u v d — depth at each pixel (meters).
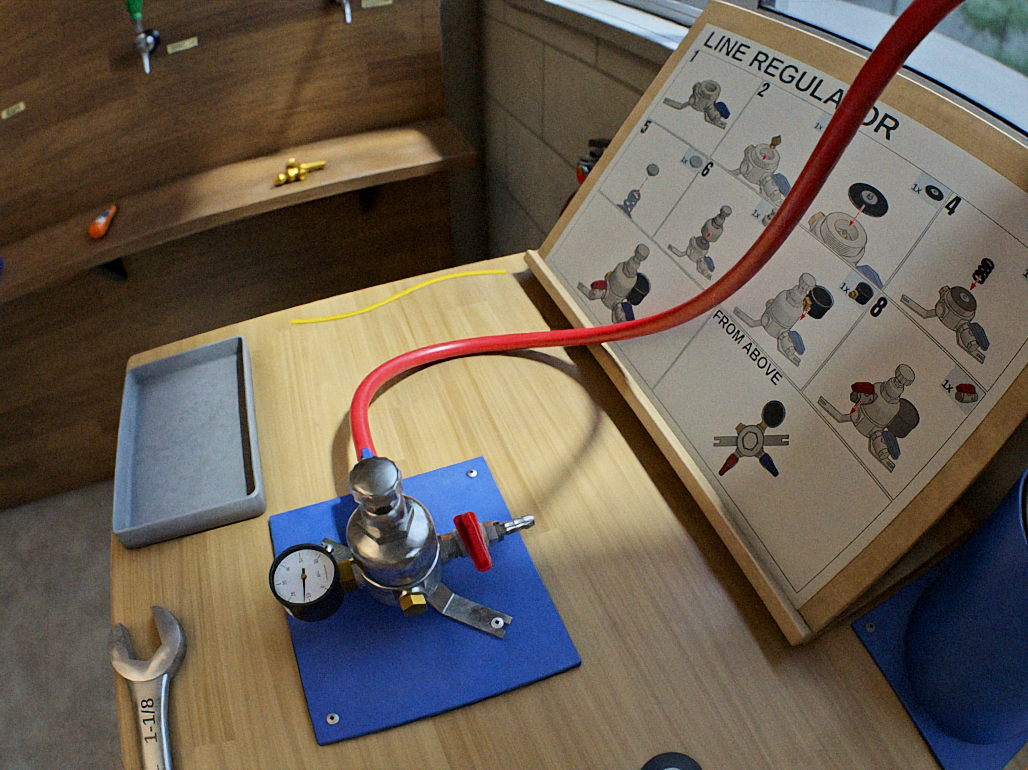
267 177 1.103
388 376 0.516
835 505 0.359
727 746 0.322
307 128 1.192
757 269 0.373
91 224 0.958
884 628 0.365
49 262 0.934
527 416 0.519
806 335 0.399
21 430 1.318
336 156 1.156
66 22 0.798
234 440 0.493
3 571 1.291
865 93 0.227
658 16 0.807
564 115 1.037
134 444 0.487
